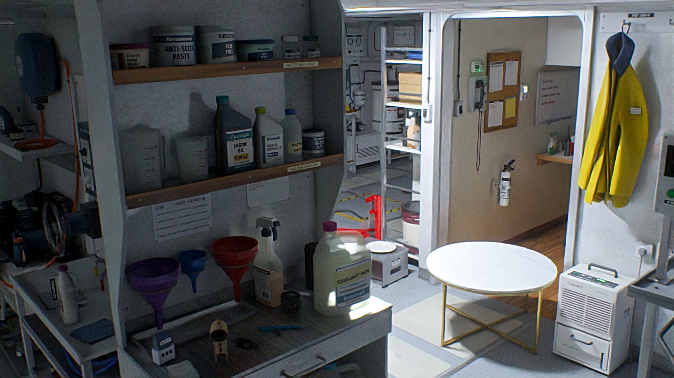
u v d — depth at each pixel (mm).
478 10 3600
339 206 6248
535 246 5015
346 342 1796
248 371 1560
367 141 7825
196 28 1596
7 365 3332
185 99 1698
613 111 2956
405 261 4412
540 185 5210
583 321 3167
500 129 4596
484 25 4254
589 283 3111
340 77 1878
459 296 4114
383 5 2645
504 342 3500
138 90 1601
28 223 3284
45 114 3532
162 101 1653
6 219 3523
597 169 3073
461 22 4076
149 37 1594
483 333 3606
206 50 1598
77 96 2973
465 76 4214
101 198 1565
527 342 3494
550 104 5048
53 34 3150
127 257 1668
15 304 3166
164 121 1668
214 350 1572
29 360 3065
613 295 3018
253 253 1771
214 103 1763
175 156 1710
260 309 1896
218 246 1849
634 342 3262
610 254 3277
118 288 1596
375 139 7919
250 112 1853
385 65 4409
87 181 2730
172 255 1762
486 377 3153
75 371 2496
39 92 3121
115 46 1426
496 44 4393
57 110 3335
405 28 8072
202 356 1625
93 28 1391
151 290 1589
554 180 5364
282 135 1813
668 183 2114
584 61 3163
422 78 4062
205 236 1826
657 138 2976
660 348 3157
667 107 2913
